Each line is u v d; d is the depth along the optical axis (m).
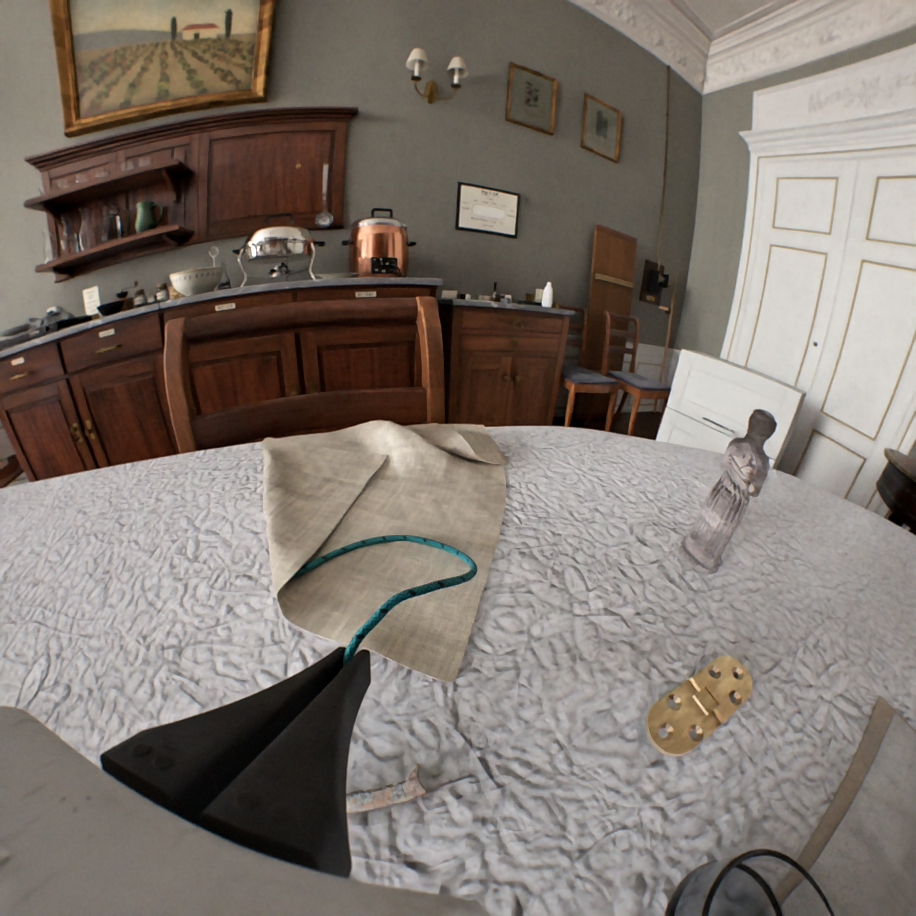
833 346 1.334
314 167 1.217
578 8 0.915
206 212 1.115
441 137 1.336
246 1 0.522
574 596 0.184
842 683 0.099
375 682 0.133
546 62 1.155
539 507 0.261
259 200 1.204
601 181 1.726
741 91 1.115
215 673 0.119
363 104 1.103
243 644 0.137
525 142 1.466
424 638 0.155
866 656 0.107
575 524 0.244
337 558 0.197
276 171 1.154
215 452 0.303
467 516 0.244
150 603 0.142
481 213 1.643
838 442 1.417
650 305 2.401
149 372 1.003
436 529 0.229
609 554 0.216
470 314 1.517
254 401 1.257
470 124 1.329
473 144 1.405
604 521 0.249
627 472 0.320
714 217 1.911
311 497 0.246
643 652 0.148
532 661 0.147
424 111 1.219
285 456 0.290
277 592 0.158
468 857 0.070
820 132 0.804
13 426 0.724
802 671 0.116
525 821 0.082
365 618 0.160
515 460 0.327
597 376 1.958
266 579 0.176
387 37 0.885
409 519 0.236
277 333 1.181
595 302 2.121
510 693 0.132
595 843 0.071
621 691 0.130
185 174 0.940
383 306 0.392
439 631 0.159
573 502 0.269
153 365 0.994
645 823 0.074
